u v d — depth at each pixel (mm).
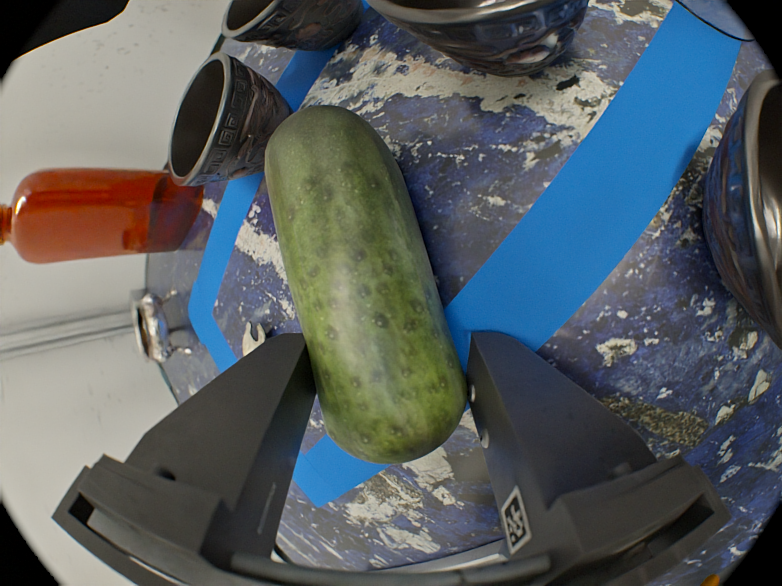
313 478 188
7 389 134
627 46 67
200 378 263
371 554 174
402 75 120
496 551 111
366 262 89
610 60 73
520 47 62
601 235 90
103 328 286
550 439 58
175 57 187
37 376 188
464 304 120
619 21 64
